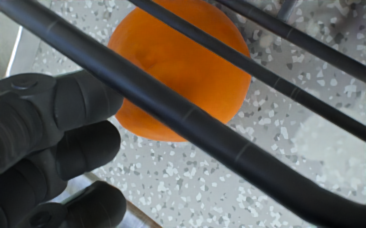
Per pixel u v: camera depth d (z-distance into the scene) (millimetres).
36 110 119
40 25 107
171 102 96
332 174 210
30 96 117
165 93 97
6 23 280
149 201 257
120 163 262
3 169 111
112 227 147
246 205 231
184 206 247
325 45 180
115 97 129
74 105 124
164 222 255
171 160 247
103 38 255
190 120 94
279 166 88
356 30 197
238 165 90
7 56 283
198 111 95
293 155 217
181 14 189
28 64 277
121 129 259
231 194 234
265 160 89
